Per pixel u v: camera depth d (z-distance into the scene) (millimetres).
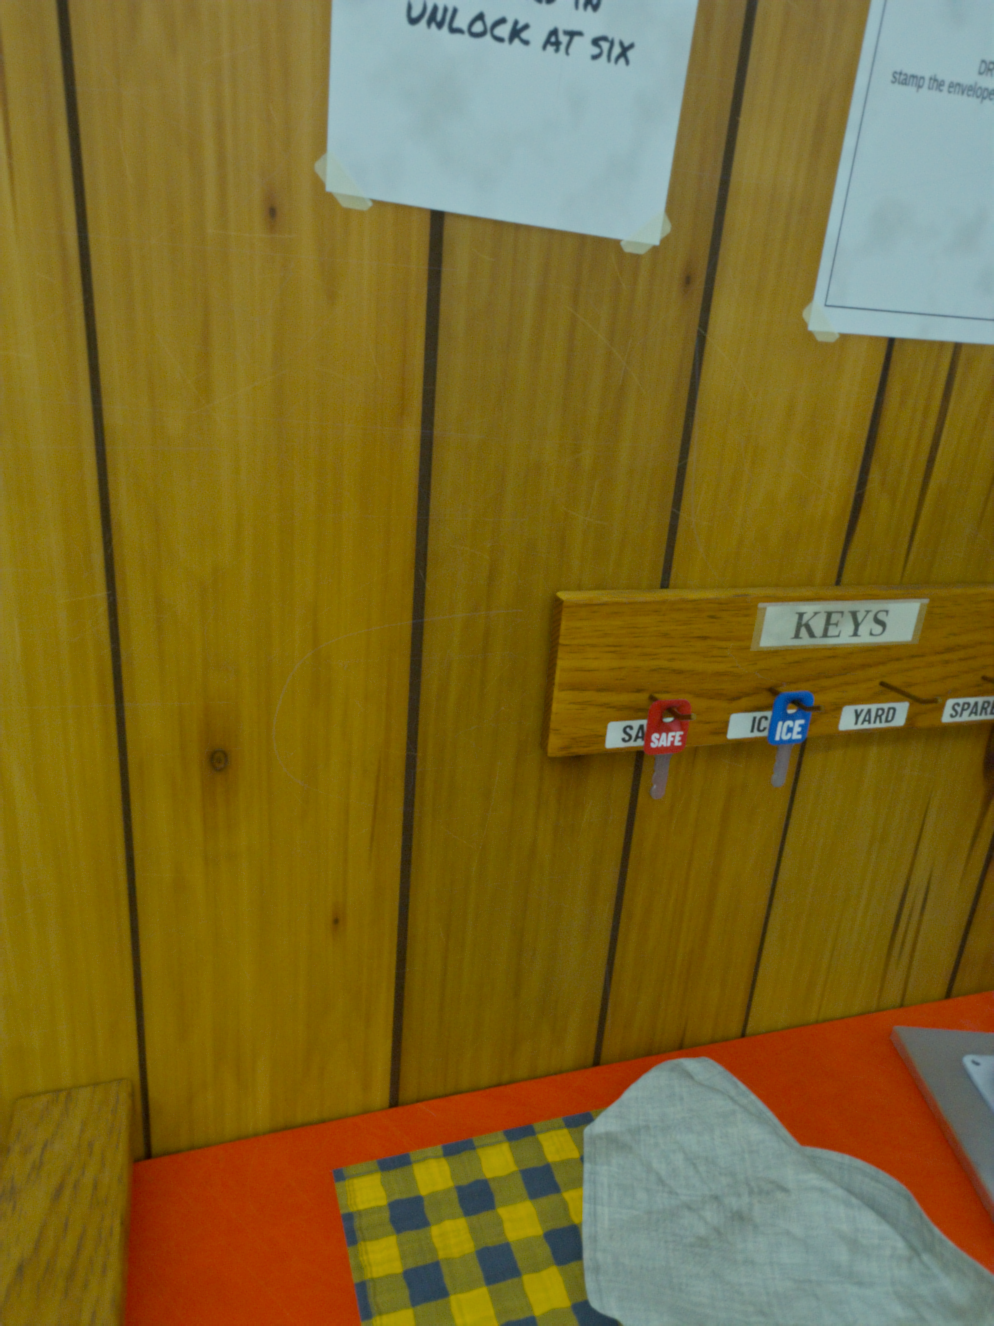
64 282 380
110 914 485
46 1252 426
